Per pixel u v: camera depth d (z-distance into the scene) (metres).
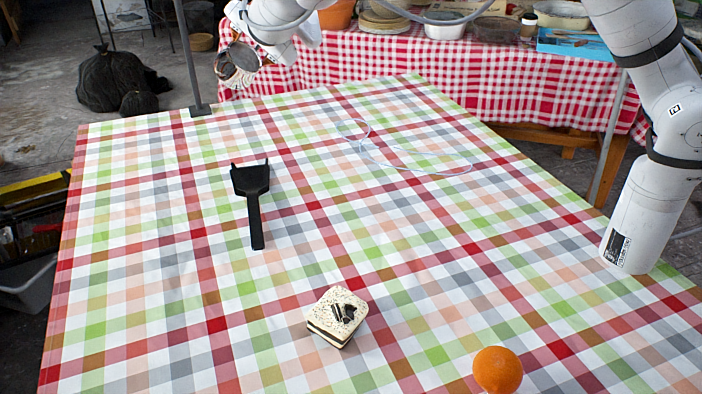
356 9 2.306
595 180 2.016
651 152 0.716
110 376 0.677
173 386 0.664
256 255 0.879
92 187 1.055
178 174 1.098
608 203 2.370
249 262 0.864
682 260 2.040
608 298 0.795
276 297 0.796
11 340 1.707
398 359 0.699
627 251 0.819
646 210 0.766
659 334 0.736
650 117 0.736
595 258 0.873
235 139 1.230
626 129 1.997
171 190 1.046
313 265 0.857
